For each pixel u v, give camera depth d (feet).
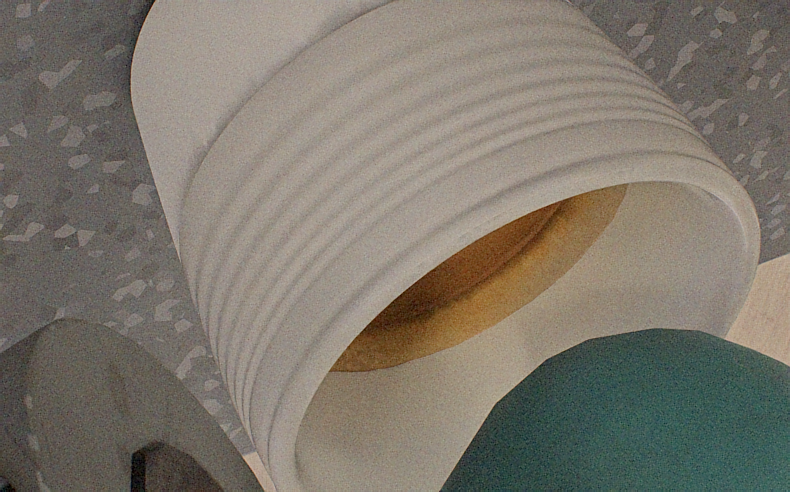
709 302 0.706
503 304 0.769
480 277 0.775
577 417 0.273
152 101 0.701
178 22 0.690
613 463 0.264
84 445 0.215
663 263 0.722
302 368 0.593
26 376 0.213
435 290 0.768
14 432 0.206
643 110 0.620
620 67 0.643
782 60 0.968
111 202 0.797
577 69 0.623
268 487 7.247
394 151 0.595
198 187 0.655
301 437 0.684
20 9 0.688
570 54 0.631
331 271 0.589
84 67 0.728
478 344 0.765
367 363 0.751
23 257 0.797
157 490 0.223
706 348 0.286
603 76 0.628
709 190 0.623
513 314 0.766
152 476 0.224
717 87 0.958
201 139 0.658
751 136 1.012
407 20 0.632
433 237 0.574
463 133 0.593
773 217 1.095
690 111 0.963
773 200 1.079
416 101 0.605
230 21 0.667
